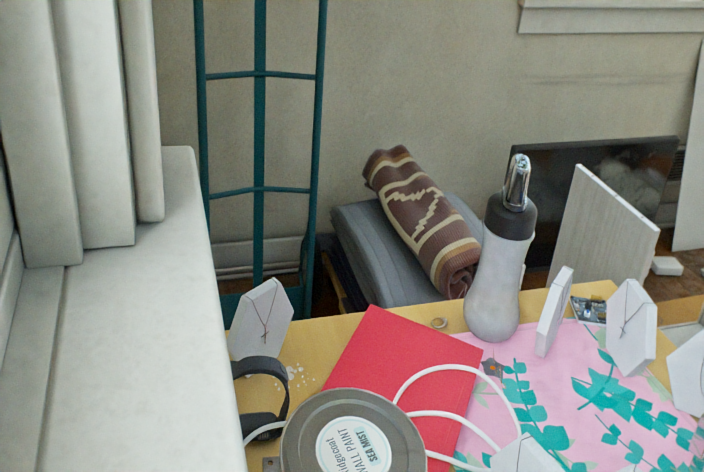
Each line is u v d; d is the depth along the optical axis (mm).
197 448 262
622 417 677
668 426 674
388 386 651
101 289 337
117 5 337
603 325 798
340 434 442
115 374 290
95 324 315
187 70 1890
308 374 678
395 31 2046
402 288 1635
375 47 2047
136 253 366
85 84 325
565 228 1822
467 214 1939
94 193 350
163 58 1855
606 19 2267
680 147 2656
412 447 437
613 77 2403
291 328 734
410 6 2026
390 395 641
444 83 2183
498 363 723
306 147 2119
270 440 602
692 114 2522
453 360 693
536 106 2347
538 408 673
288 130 2072
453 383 664
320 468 418
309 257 1905
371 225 1847
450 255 1546
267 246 2216
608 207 1648
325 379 674
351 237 1812
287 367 682
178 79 1893
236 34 1891
